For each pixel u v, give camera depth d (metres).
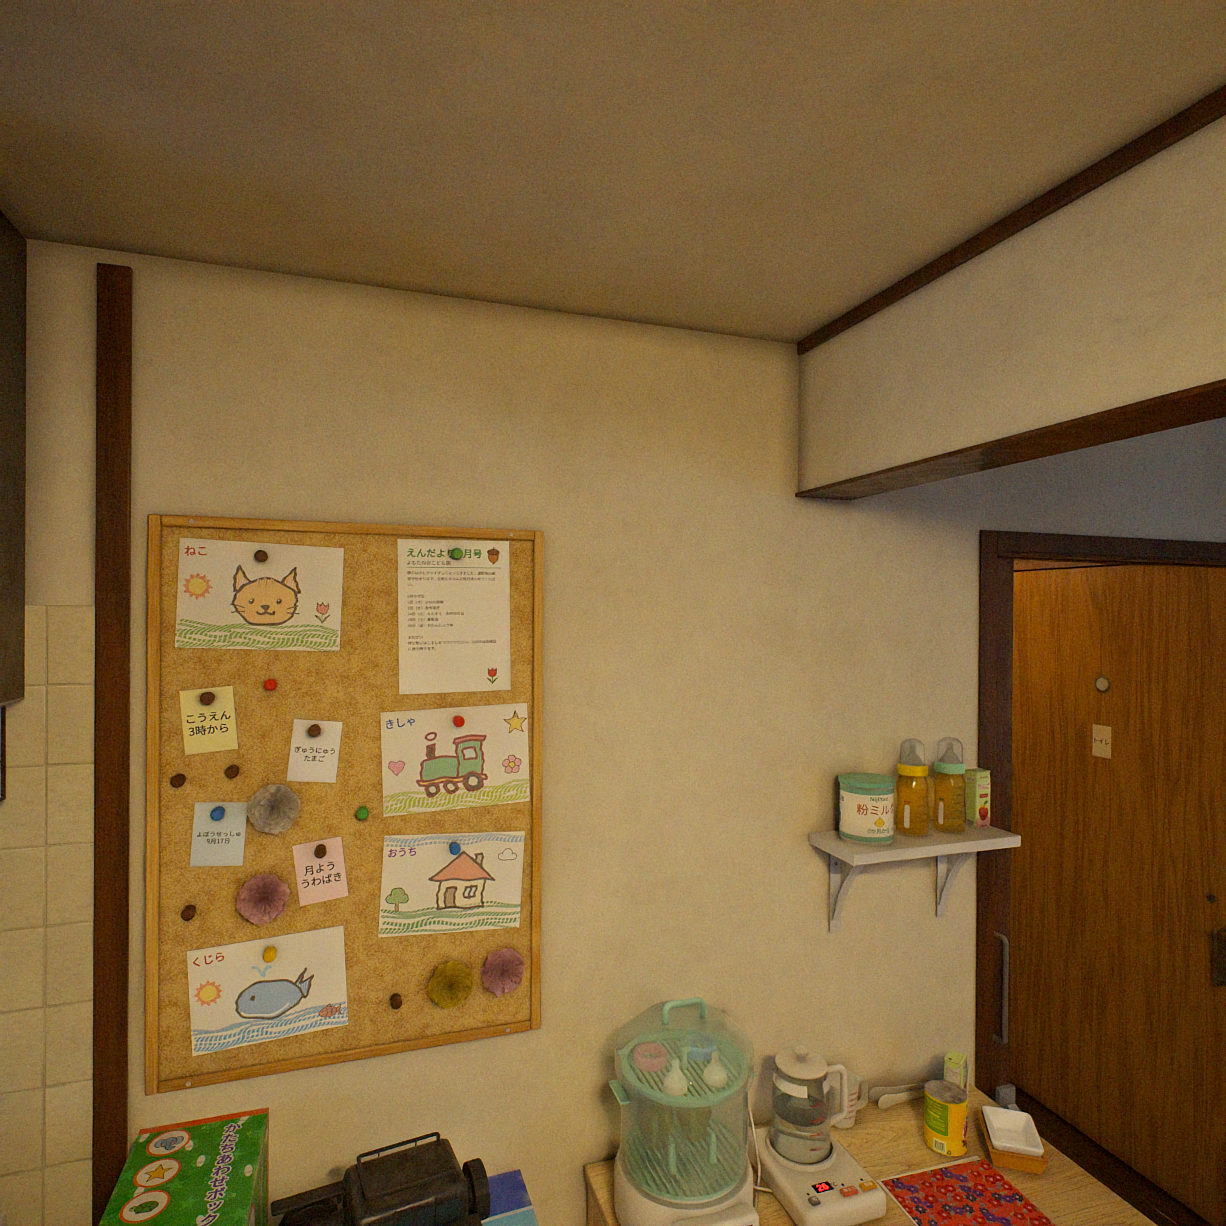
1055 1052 2.873
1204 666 2.381
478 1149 1.364
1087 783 2.755
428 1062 1.335
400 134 0.886
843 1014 1.608
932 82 0.793
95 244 1.158
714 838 1.510
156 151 0.922
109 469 1.166
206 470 1.219
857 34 0.729
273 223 1.091
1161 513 1.900
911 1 0.689
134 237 1.135
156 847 1.183
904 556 1.652
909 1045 1.663
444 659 1.327
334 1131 1.286
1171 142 0.850
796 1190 1.301
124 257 1.181
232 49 0.754
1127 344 0.904
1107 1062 2.677
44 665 1.151
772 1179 1.347
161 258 1.197
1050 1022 2.894
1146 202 0.883
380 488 1.304
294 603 1.250
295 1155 1.267
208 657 1.211
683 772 1.488
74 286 1.160
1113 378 0.920
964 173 0.956
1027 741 3.000
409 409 1.319
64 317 1.156
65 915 1.161
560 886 1.410
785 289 1.300
